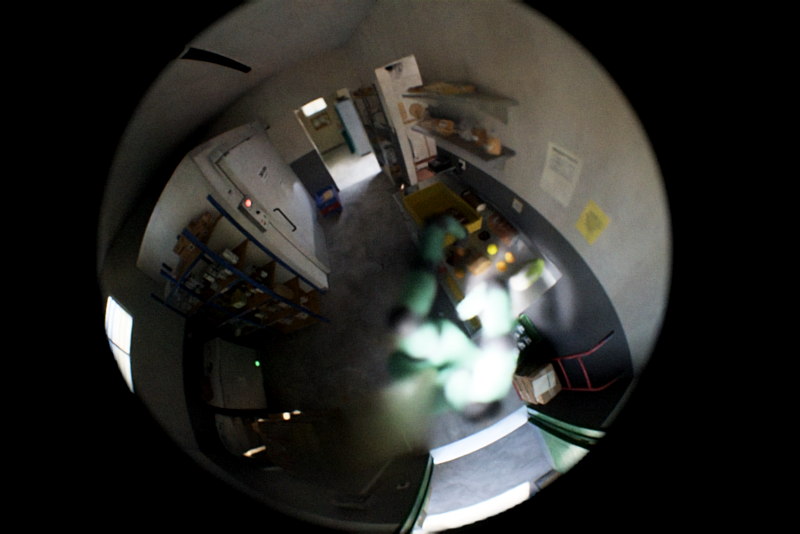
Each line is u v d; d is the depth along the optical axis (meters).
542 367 0.823
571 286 0.702
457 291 1.531
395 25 0.625
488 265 1.032
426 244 0.599
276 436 0.729
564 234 0.674
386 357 1.714
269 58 0.899
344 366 1.762
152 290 0.924
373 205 3.254
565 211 0.612
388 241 2.641
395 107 2.086
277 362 1.971
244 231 1.322
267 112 2.114
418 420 0.101
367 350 1.816
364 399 1.476
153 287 0.959
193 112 0.741
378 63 1.367
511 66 0.367
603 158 0.244
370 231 2.877
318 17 0.461
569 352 0.728
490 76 0.533
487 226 1.248
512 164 0.855
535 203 0.825
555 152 0.504
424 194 1.567
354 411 0.078
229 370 1.359
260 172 1.653
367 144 4.586
